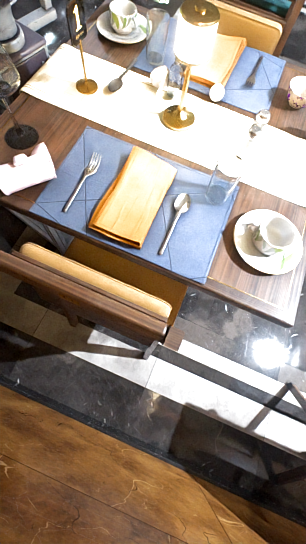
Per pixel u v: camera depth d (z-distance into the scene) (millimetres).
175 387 1204
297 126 775
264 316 582
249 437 1165
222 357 1269
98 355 1217
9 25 696
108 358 1217
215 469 1112
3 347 1189
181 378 1219
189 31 513
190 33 515
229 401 1206
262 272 604
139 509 589
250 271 601
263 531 779
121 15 825
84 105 719
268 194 680
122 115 720
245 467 1125
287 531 868
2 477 485
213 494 901
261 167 707
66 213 602
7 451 582
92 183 636
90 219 603
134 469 807
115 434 1034
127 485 679
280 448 1162
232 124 750
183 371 1230
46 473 565
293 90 799
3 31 694
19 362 1175
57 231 1095
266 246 569
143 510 593
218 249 612
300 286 601
